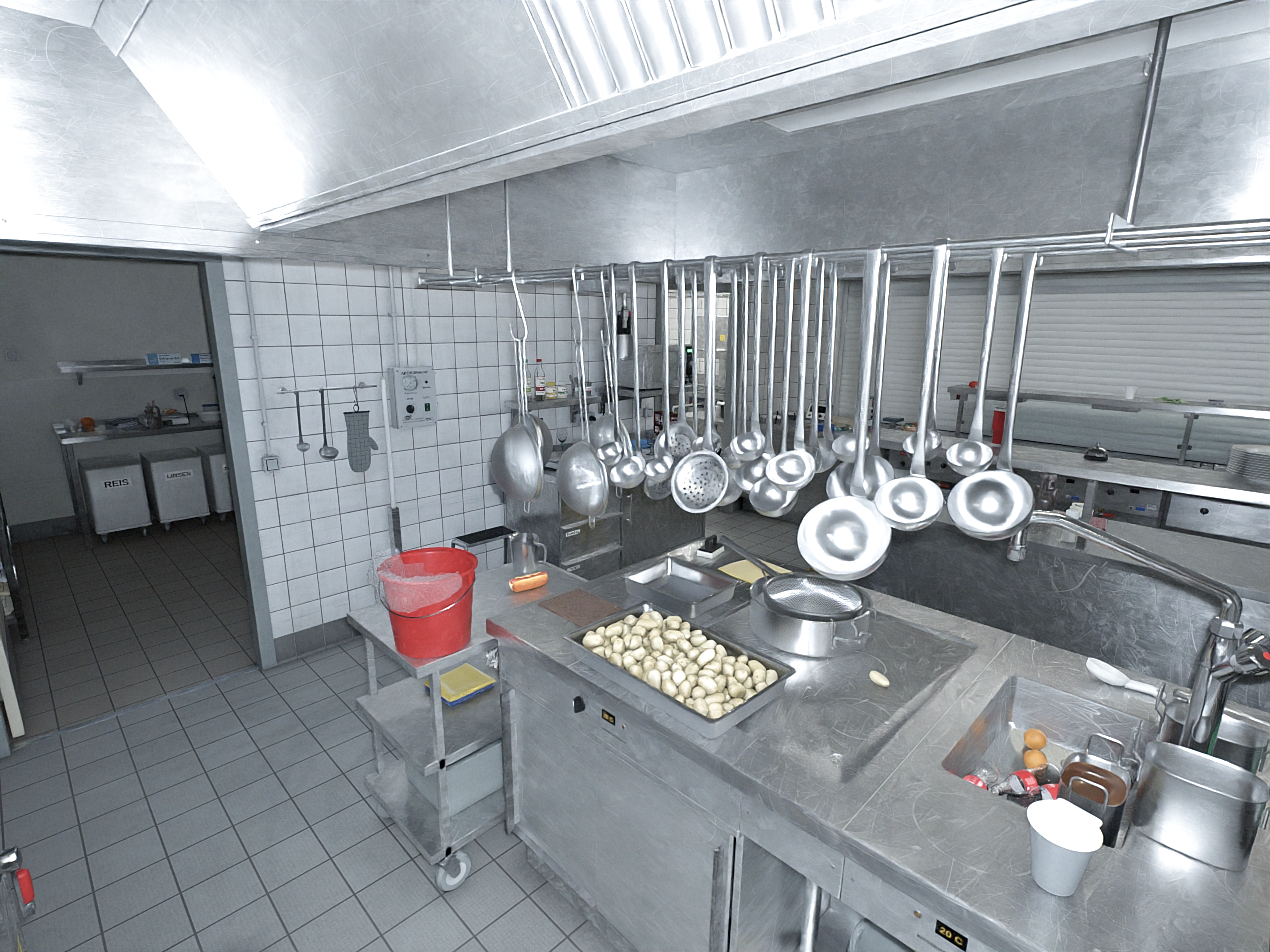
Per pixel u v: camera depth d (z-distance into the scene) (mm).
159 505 5374
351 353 3426
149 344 5601
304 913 2015
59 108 1311
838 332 6103
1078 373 4853
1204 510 3803
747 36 559
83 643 3643
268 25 964
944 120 1866
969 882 1048
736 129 1977
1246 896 1028
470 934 1953
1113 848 1120
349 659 3505
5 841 2276
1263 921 985
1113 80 1545
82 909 2020
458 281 1863
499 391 4128
